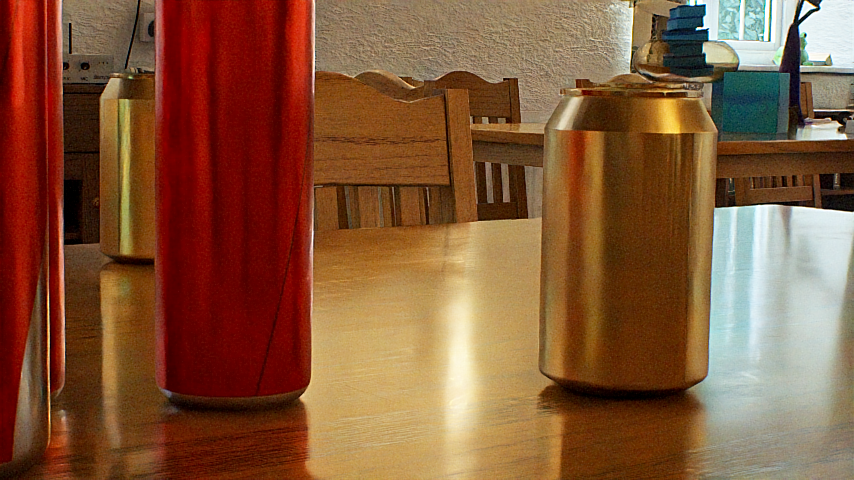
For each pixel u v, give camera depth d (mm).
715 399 584
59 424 525
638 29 5836
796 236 1177
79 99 4159
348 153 1505
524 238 1129
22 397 453
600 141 568
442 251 1040
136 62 4714
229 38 530
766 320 773
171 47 538
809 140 2940
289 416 543
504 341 700
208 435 513
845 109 6738
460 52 5450
